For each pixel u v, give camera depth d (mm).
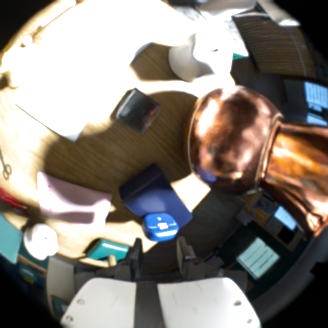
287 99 1849
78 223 176
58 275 728
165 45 134
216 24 199
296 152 51
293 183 52
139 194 166
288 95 1693
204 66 106
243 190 109
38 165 124
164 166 212
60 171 145
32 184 124
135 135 175
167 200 192
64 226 174
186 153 146
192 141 127
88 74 111
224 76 191
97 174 172
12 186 99
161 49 136
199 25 193
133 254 86
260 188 99
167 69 153
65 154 141
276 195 74
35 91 82
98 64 110
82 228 192
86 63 103
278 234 1821
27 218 127
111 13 71
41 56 59
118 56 115
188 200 270
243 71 1064
